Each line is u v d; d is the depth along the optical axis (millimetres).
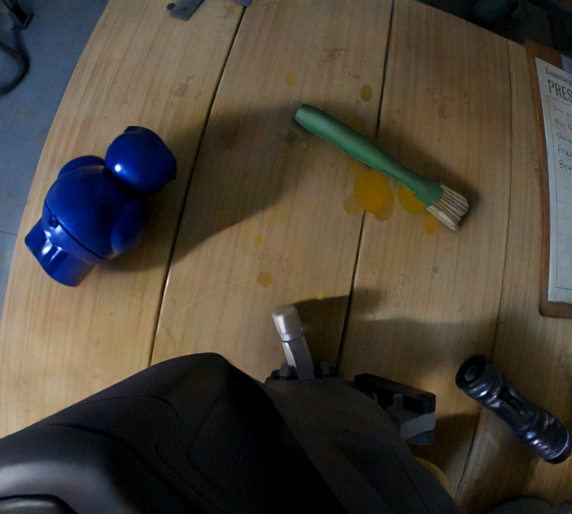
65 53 1146
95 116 258
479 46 307
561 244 290
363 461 61
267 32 281
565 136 304
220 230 261
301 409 63
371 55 290
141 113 262
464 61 302
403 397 164
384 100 287
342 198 274
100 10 1178
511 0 297
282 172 270
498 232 288
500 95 303
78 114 256
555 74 312
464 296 278
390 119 285
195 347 251
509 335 280
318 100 280
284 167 271
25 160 1095
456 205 272
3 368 230
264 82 276
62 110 255
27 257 241
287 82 278
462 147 291
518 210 293
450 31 304
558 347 286
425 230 279
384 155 264
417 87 292
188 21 274
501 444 271
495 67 307
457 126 293
